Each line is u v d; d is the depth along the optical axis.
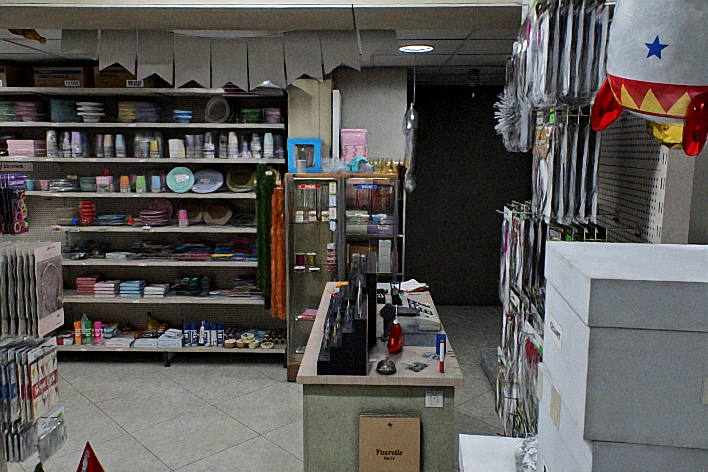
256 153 4.810
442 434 2.480
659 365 0.689
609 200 1.573
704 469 0.706
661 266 0.750
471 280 6.805
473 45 3.948
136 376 4.729
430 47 3.978
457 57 4.469
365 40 1.850
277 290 4.728
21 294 2.258
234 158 4.818
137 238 5.306
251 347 4.868
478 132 6.557
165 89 4.551
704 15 0.771
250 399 4.298
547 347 0.935
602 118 0.955
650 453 0.707
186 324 4.894
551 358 0.903
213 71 1.880
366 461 2.453
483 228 6.712
